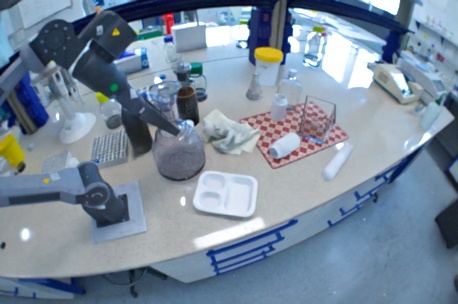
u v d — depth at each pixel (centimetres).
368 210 136.4
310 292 102.2
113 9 54.7
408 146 60.2
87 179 33.5
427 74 78.0
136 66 93.7
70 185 30.2
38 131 68.8
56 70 44.0
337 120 68.4
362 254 114.0
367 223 129.3
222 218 46.0
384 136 63.5
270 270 114.4
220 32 135.1
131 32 23.5
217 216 46.3
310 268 112.9
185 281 94.4
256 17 75.4
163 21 428.1
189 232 43.7
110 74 25.6
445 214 103.5
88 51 22.9
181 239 42.6
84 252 38.4
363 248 116.9
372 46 266.8
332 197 48.5
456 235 85.7
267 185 51.5
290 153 57.8
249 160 56.8
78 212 45.3
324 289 102.2
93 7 224.5
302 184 51.4
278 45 84.8
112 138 59.6
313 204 47.5
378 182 87.0
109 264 37.4
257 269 115.3
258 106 72.6
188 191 50.6
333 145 60.2
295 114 69.4
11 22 131.9
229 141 59.7
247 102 74.2
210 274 96.8
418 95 80.2
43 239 38.6
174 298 102.4
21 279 32.2
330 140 61.2
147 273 112.1
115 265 37.4
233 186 51.4
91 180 33.6
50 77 43.7
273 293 104.3
